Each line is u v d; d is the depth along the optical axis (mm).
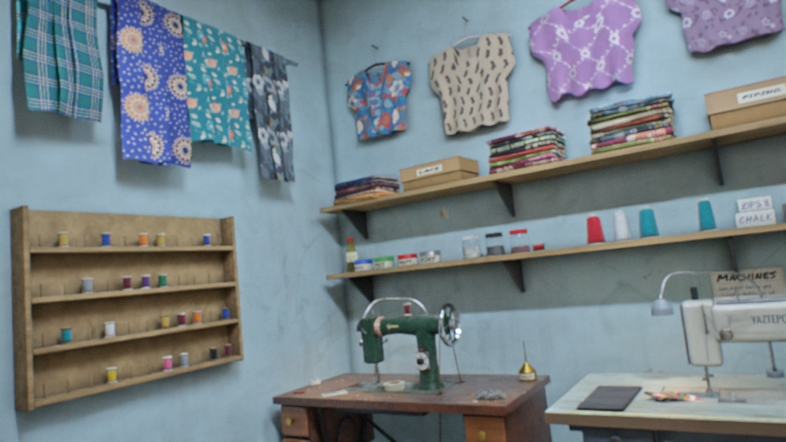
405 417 2399
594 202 2005
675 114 1873
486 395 1657
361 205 2341
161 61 1780
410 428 2383
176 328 1721
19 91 1498
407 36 2468
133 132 1666
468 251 2119
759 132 1635
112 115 1721
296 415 1994
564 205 2063
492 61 2184
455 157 2098
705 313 1432
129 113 1664
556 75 2045
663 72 1898
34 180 1498
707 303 1433
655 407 1392
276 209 2285
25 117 1502
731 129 1612
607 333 1964
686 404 1390
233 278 1957
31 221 1466
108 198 1671
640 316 1908
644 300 1903
